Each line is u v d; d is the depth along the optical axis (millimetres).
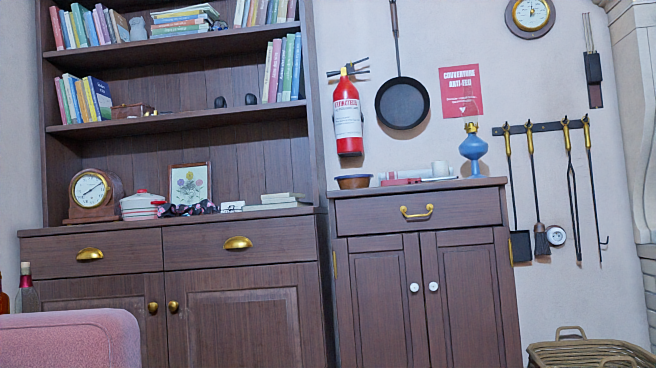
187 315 1791
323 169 2084
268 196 1894
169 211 1833
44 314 1064
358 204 1818
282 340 1745
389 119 2091
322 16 2196
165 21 2062
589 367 1885
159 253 1815
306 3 2004
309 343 1732
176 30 2051
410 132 2120
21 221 1939
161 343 1794
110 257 1836
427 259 1777
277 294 1760
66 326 1011
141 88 2263
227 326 1771
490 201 1764
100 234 1846
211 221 1789
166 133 2236
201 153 2211
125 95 2270
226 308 1775
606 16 2054
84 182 2089
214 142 2207
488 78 2094
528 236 1992
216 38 2011
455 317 1756
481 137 2084
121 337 1017
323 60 2183
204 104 2223
